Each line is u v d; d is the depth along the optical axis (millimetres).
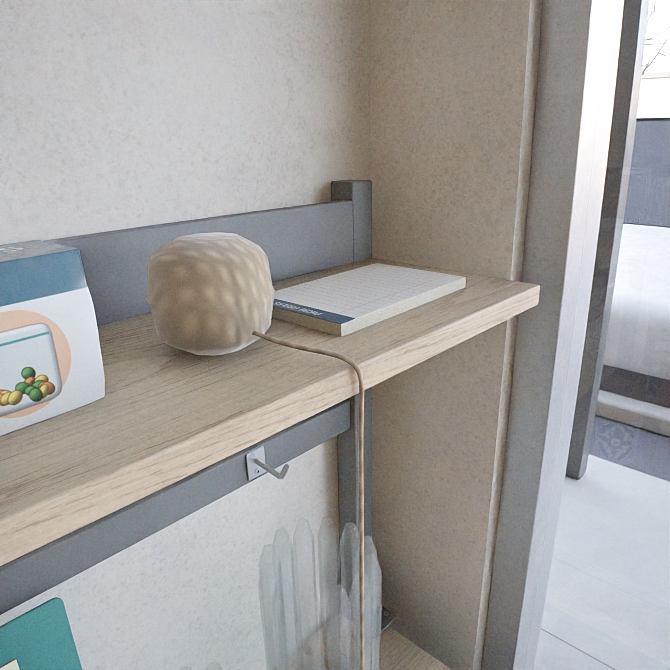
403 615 873
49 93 409
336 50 608
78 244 407
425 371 713
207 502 564
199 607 639
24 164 408
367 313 412
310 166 618
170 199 503
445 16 569
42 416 279
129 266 440
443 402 705
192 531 607
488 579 751
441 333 408
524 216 589
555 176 558
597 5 502
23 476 233
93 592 531
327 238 597
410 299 451
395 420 774
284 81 566
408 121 634
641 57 2034
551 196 567
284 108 574
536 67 541
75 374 288
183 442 260
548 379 622
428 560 799
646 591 1938
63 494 221
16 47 386
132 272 443
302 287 490
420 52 600
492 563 748
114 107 447
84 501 228
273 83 557
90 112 434
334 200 632
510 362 643
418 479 772
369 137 677
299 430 643
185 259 331
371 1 626
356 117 653
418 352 390
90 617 534
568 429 701
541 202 576
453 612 791
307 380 323
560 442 688
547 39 528
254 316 351
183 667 641
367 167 686
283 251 556
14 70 388
